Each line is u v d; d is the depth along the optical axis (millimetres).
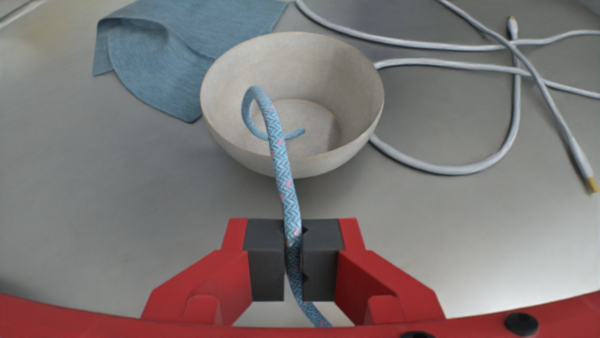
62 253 188
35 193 212
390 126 242
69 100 261
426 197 211
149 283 181
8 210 203
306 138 232
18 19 348
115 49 282
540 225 198
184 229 200
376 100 201
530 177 218
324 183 217
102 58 287
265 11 316
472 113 250
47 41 313
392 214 205
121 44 287
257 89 116
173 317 59
